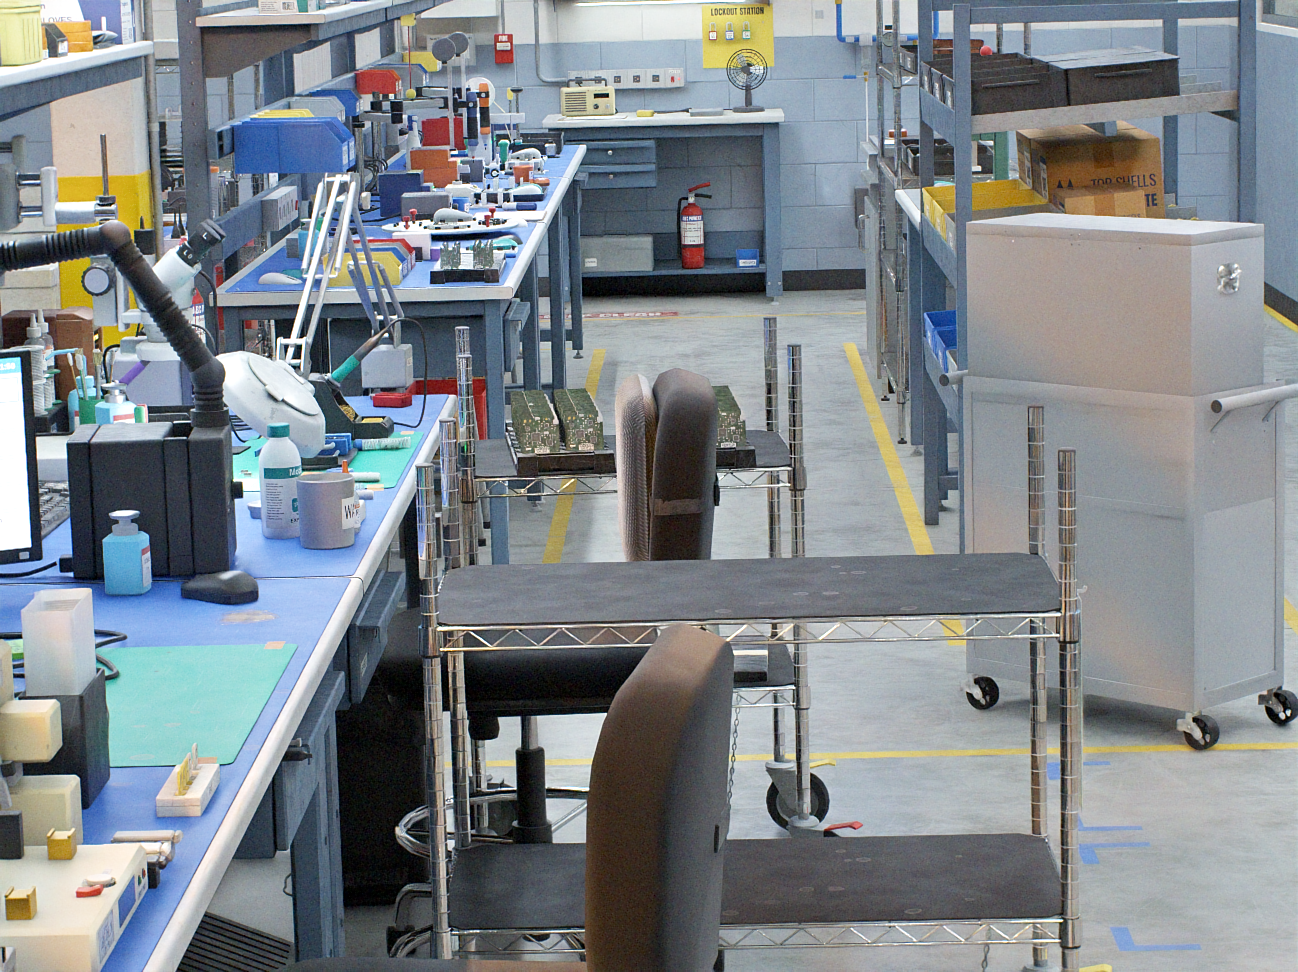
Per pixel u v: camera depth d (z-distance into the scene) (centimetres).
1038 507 506.8
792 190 1613.7
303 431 530.7
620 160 1554.5
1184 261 694.0
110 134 801.6
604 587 491.3
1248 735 720.1
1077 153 877.9
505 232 983.8
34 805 319.4
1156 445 705.3
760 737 730.3
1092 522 720.1
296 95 1019.1
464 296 835.6
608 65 1605.6
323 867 457.8
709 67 1604.3
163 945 294.7
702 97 1607.3
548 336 1383.9
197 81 837.3
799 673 603.3
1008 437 733.4
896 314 1253.1
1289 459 1081.6
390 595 501.1
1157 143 877.1
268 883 627.8
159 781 351.5
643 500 537.5
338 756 619.8
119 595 451.9
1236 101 829.4
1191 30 1598.0
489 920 478.7
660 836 330.1
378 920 602.2
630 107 1608.6
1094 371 714.4
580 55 1605.0
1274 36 1472.4
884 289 1232.6
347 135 882.7
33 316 579.0
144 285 467.1
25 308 838.0
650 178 1555.6
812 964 569.8
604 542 968.3
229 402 527.2
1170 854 630.5
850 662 802.0
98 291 545.8
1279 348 1357.5
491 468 603.6
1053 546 728.6
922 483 1054.9
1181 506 702.9
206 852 324.4
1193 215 921.3
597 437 603.9
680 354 1391.1
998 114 831.0
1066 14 823.5
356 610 488.6
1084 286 713.2
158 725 375.9
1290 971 558.9
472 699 533.8
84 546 462.5
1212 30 1597.8
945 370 892.0
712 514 543.4
